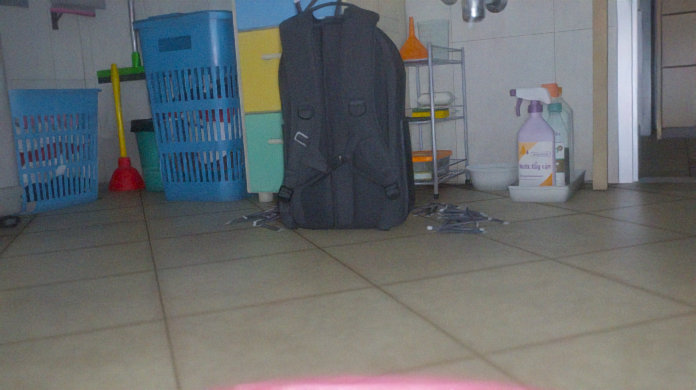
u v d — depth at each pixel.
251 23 1.816
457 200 1.729
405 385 0.318
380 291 0.946
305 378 0.661
